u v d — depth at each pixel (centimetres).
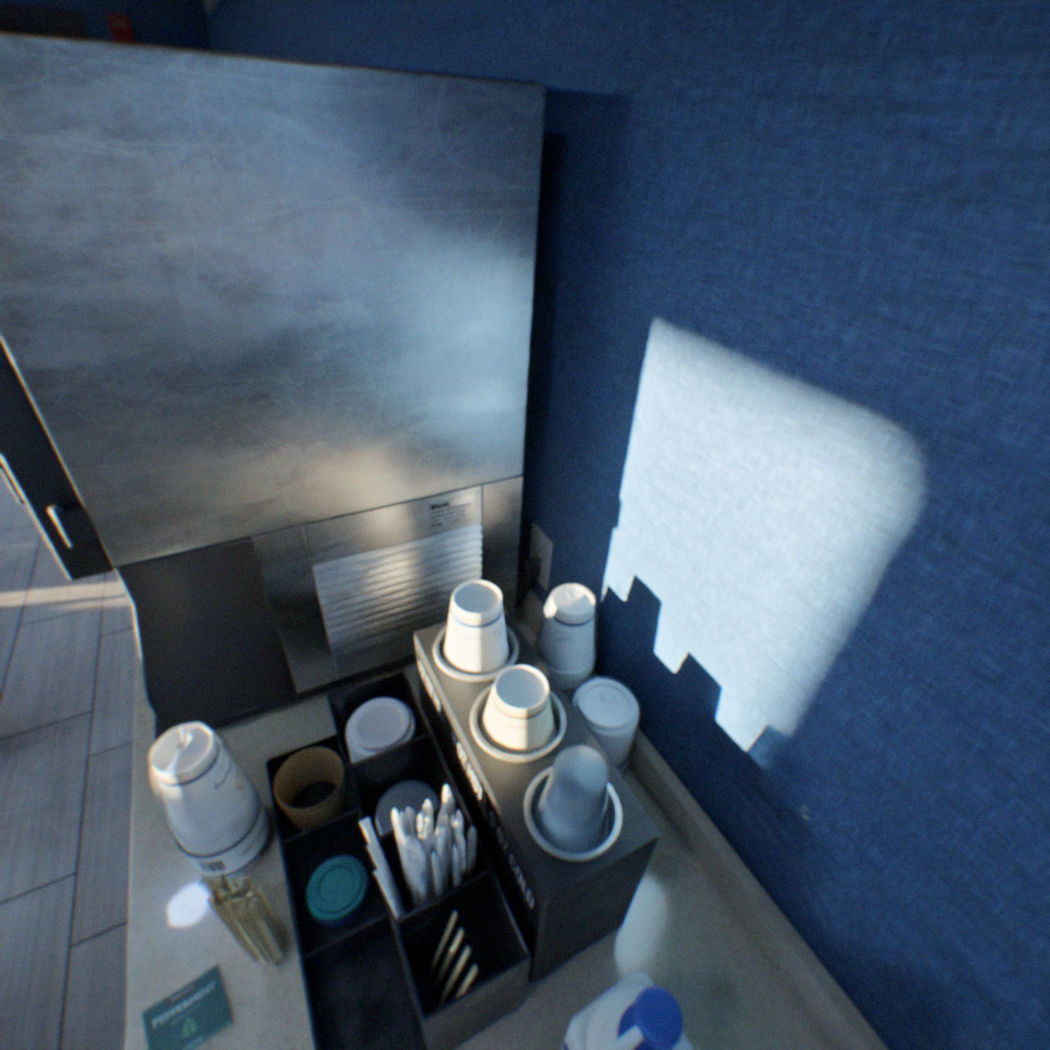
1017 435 35.4
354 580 83.0
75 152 45.7
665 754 81.4
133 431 58.7
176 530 66.6
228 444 63.9
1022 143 32.0
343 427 69.2
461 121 57.2
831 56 39.7
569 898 53.6
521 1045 60.5
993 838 42.7
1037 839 40.0
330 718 91.9
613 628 86.0
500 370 75.1
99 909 149.9
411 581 89.3
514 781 60.0
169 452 61.5
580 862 53.7
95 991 136.2
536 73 70.1
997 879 43.2
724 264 52.0
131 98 45.5
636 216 60.6
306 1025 61.0
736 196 49.2
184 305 54.8
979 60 32.8
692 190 53.2
